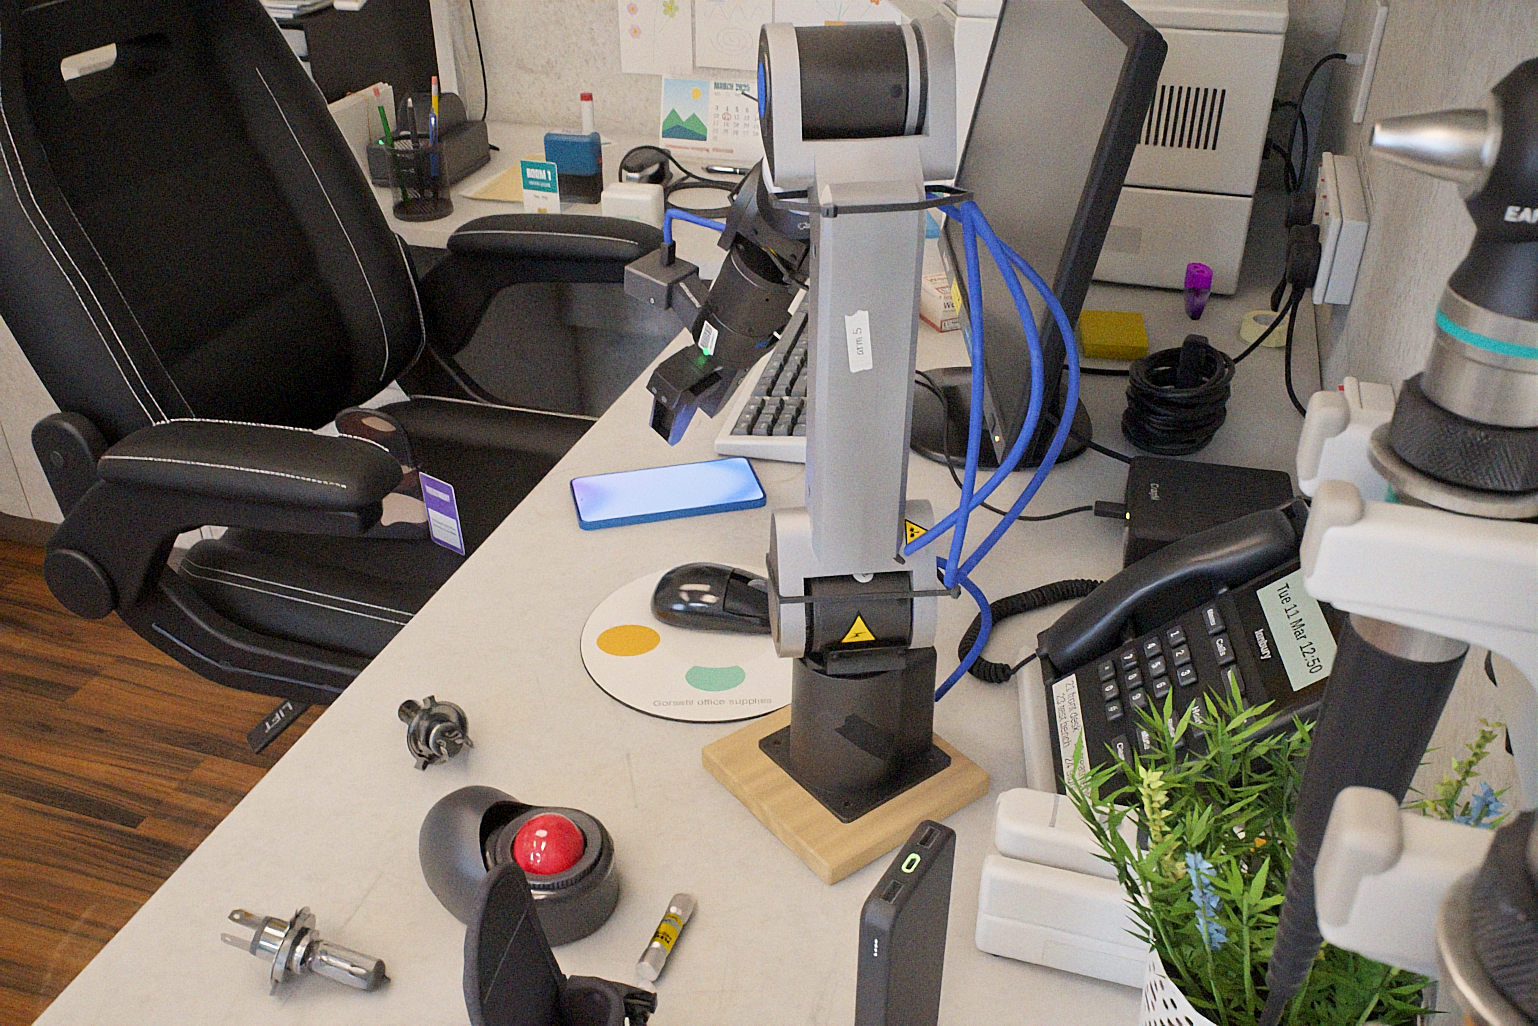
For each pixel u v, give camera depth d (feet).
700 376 3.192
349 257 5.160
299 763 2.835
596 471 3.921
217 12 4.706
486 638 3.215
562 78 7.057
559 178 6.048
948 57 2.086
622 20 6.790
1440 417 0.891
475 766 2.824
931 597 2.454
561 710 2.981
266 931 2.299
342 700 3.016
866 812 2.618
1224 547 2.745
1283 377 4.447
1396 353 3.141
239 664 4.298
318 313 5.088
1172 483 3.497
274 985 2.303
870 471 2.316
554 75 7.063
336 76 6.296
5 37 3.837
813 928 2.442
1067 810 2.299
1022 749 2.860
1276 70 4.583
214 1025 2.269
